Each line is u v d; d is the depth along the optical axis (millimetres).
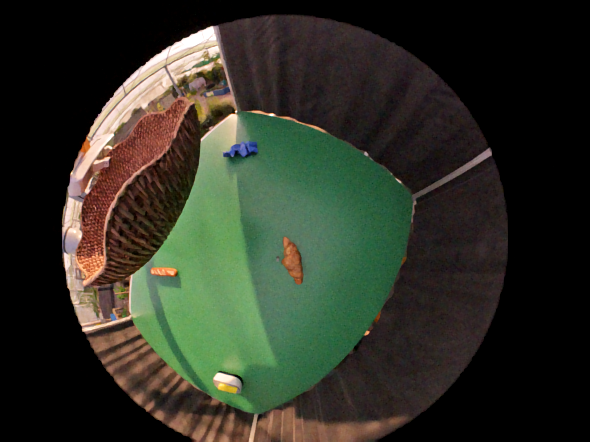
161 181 67
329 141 508
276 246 435
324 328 392
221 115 1676
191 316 390
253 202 458
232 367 353
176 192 95
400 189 477
